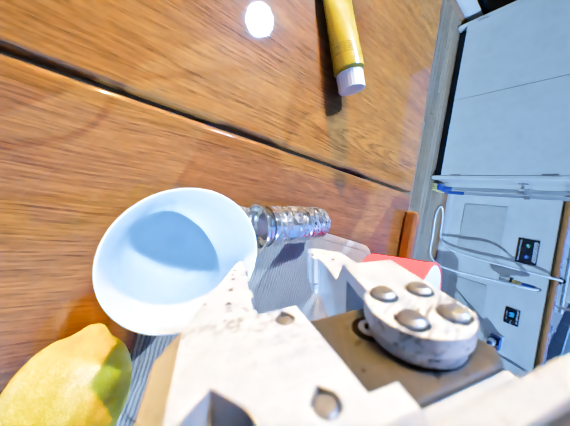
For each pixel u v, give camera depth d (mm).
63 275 148
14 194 132
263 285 236
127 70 156
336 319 57
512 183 1700
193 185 189
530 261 1770
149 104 178
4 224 131
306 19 240
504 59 1731
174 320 134
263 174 227
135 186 166
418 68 383
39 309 143
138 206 113
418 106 394
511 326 1805
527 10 1664
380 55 320
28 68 130
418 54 379
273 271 242
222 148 200
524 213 1837
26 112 131
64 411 113
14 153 130
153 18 162
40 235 140
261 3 209
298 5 233
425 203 2020
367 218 337
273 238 192
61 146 141
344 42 240
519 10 1701
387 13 321
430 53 403
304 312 276
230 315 65
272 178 233
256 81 213
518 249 1832
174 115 176
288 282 256
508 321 1819
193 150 186
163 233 167
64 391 115
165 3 166
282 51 227
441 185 2008
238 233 158
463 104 1909
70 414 113
